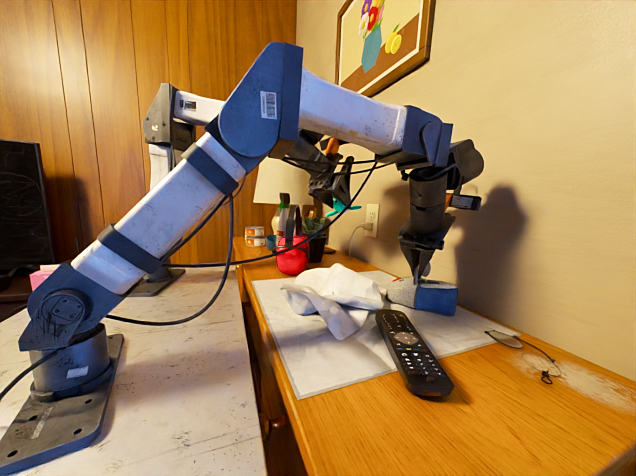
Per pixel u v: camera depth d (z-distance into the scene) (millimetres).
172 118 532
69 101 1209
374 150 374
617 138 323
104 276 254
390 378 295
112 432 237
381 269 783
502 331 418
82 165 1269
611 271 332
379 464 197
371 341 370
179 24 1319
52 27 1143
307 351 339
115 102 1275
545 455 210
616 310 329
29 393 279
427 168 380
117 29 1229
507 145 446
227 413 264
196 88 1399
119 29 1232
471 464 200
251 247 1045
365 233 877
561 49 373
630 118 313
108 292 257
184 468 209
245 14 1426
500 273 463
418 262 493
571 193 367
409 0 643
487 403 263
